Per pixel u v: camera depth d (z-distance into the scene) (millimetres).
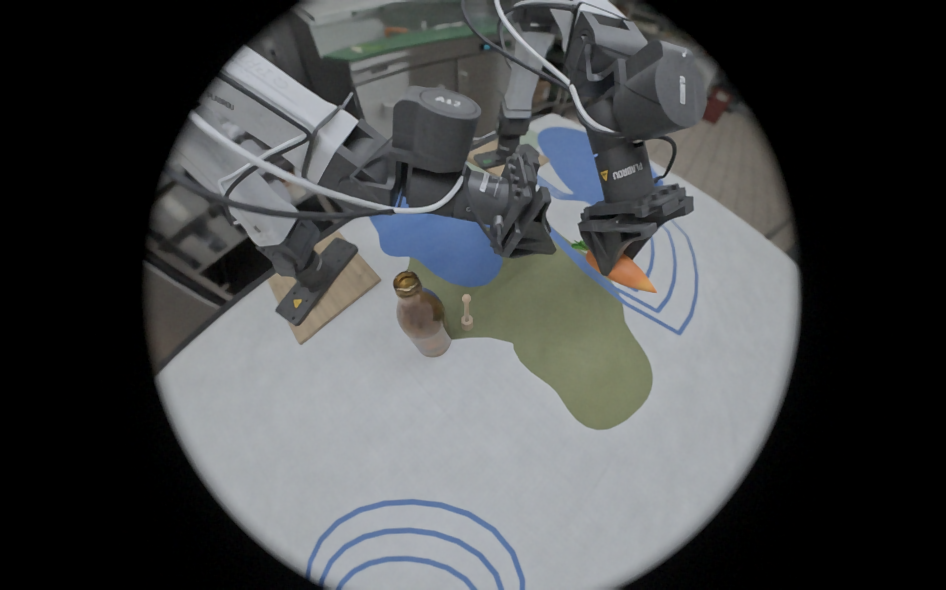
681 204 203
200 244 742
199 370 346
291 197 941
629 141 189
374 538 248
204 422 302
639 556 228
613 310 423
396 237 508
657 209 204
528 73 398
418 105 160
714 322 408
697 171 2020
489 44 205
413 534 254
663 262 484
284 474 280
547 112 2471
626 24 172
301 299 407
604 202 257
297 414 325
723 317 414
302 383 350
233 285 1077
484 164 617
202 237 810
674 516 250
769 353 368
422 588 218
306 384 350
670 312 421
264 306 419
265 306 419
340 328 401
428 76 1053
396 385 356
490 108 1484
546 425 328
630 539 242
